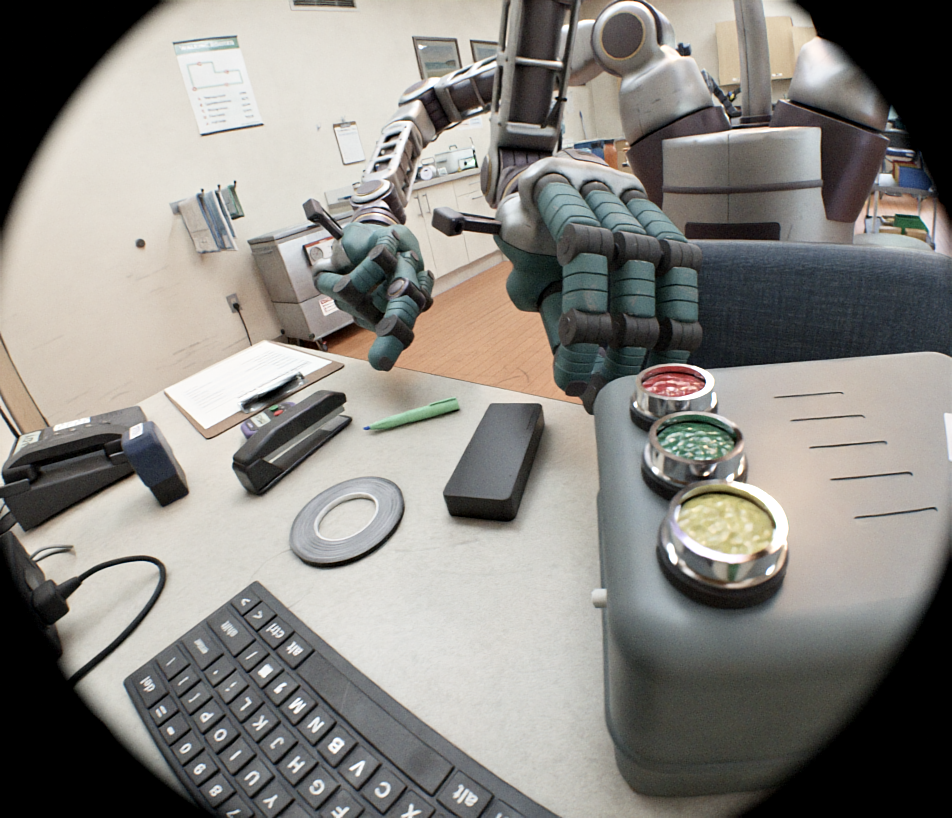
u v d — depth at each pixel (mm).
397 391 574
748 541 112
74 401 2296
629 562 133
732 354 412
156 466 427
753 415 179
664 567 123
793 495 138
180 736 210
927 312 283
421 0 3613
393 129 857
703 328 418
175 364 2724
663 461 147
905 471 133
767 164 579
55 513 460
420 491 388
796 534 125
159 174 2435
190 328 2760
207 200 2436
